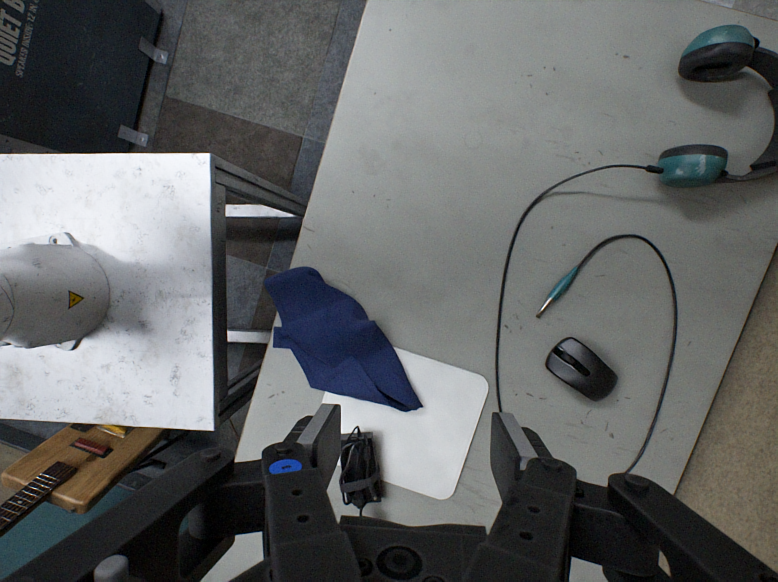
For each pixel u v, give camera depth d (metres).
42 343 0.599
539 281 0.602
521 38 0.578
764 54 0.514
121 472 1.088
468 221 0.605
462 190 0.602
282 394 0.653
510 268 0.605
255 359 1.446
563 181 0.569
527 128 0.587
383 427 0.637
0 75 0.956
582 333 0.603
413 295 0.621
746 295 0.578
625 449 0.610
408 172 0.607
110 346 0.661
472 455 0.632
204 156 0.622
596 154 0.581
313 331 0.620
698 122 0.566
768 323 0.562
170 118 1.405
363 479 0.604
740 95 0.559
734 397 0.578
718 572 0.073
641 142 0.575
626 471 0.610
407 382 0.614
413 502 0.647
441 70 0.592
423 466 0.636
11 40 0.954
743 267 0.575
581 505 0.101
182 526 1.351
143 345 0.656
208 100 1.388
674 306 0.585
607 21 0.566
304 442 0.123
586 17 0.568
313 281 0.616
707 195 0.572
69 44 1.091
